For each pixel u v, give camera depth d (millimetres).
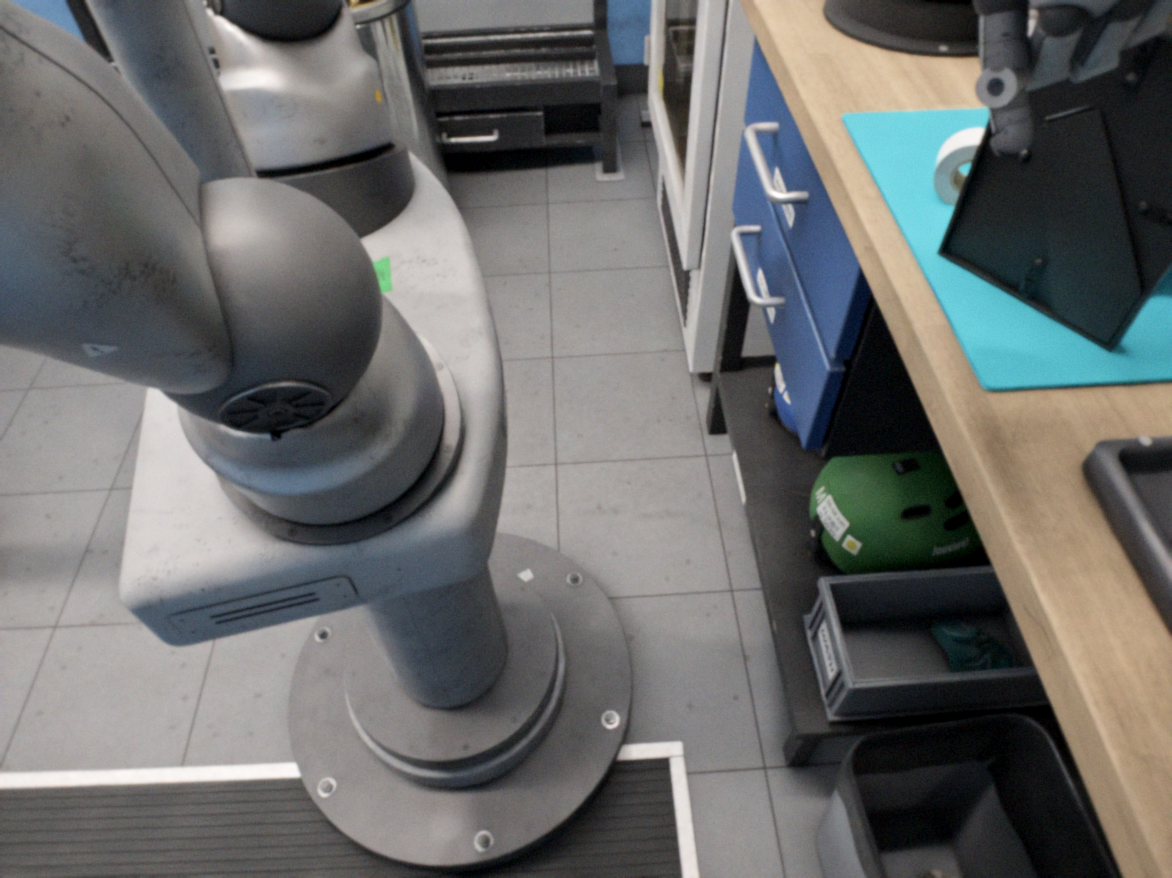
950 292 538
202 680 1256
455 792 1087
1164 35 384
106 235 225
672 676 1239
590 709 1158
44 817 1117
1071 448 452
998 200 509
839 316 703
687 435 1559
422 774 1053
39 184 206
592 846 1080
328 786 1087
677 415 1594
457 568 503
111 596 1360
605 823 1099
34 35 207
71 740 1195
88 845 1094
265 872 1068
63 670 1272
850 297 674
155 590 448
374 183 646
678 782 1130
